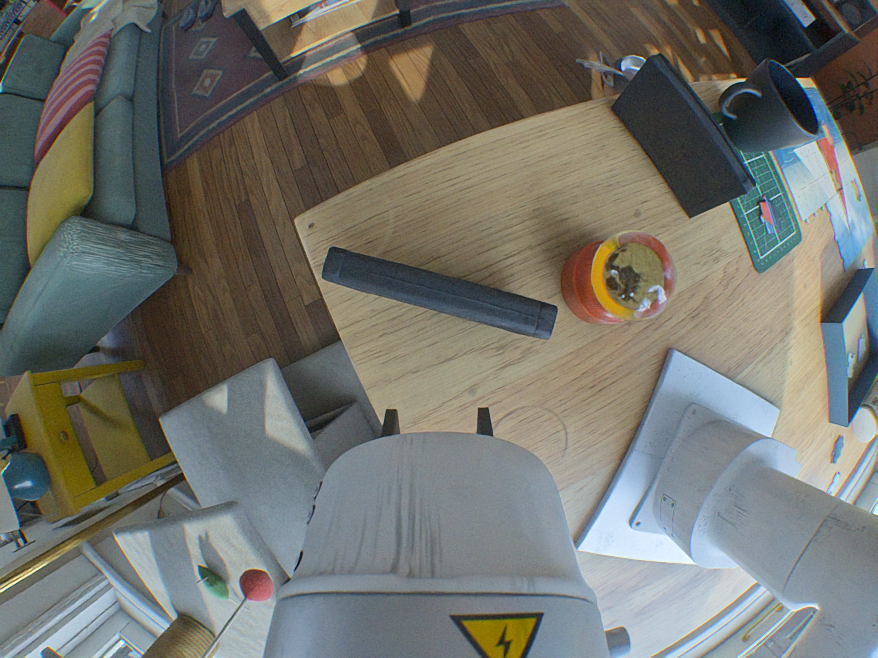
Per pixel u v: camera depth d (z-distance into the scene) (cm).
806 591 7.1
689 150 21.6
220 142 102.6
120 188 63.1
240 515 33.3
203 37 101.9
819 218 26.5
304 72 101.2
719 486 18.9
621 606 27.5
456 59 100.7
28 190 56.8
